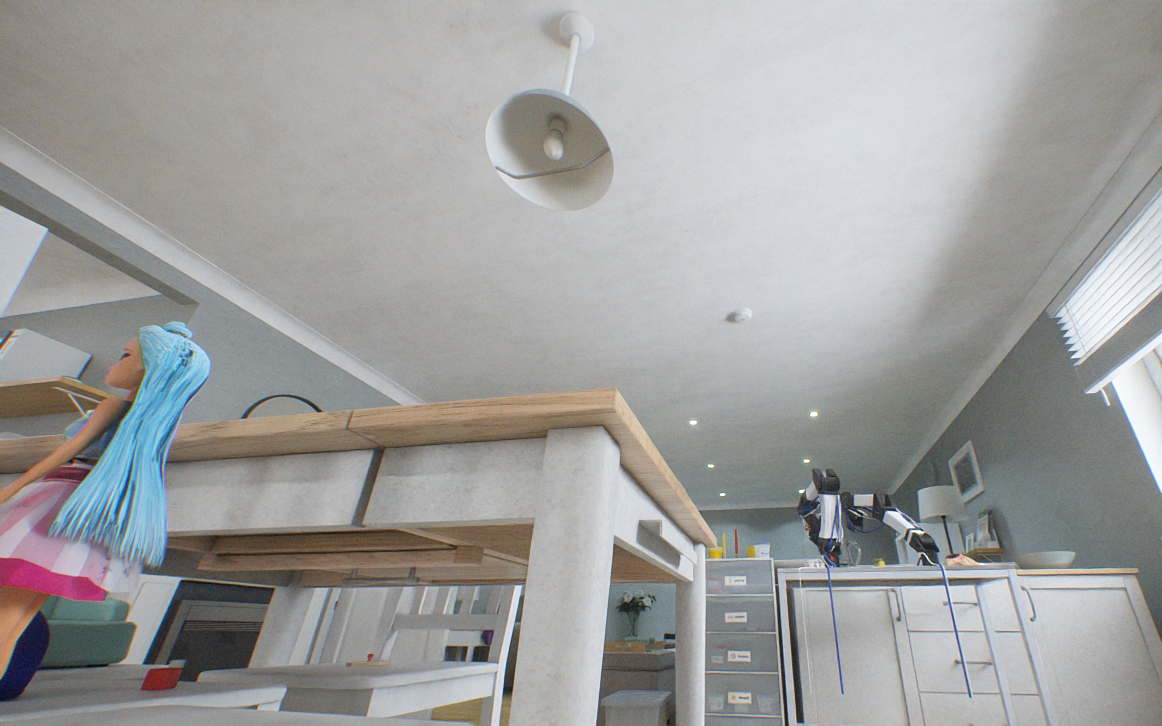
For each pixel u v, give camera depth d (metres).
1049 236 2.361
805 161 1.993
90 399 2.230
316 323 3.062
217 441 0.519
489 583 1.134
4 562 0.264
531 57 1.637
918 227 2.313
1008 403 3.226
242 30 1.568
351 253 2.492
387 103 1.783
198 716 0.436
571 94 1.749
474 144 1.931
